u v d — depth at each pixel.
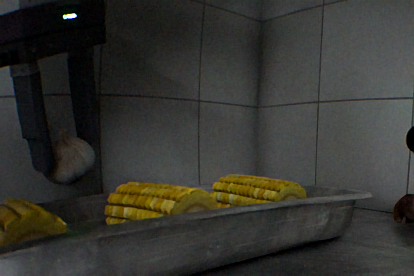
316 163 0.523
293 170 0.551
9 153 0.281
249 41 0.507
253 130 0.567
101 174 0.382
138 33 0.362
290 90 0.516
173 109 0.440
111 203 0.236
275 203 0.218
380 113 0.447
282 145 0.551
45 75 0.287
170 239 0.174
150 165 0.435
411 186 0.449
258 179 0.295
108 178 0.391
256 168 0.595
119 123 0.383
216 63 0.472
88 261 0.141
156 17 0.373
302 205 0.231
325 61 0.470
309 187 0.348
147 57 0.384
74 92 0.289
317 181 0.530
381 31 0.413
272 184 0.279
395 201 0.467
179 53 0.419
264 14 0.506
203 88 0.468
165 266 0.176
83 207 0.248
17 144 0.286
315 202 0.238
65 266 0.132
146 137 0.419
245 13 0.483
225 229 0.201
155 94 0.411
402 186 0.456
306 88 0.500
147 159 0.429
